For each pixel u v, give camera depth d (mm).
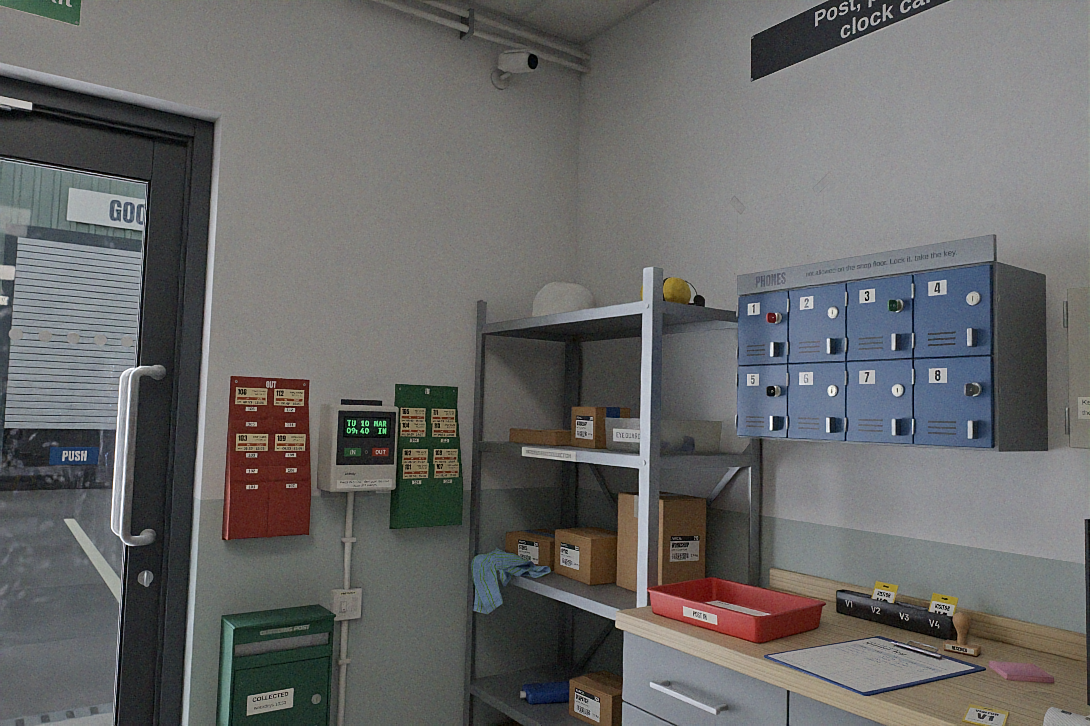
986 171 1713
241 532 2133
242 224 2224
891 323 1639
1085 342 1469
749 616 1553
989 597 1654
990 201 1702
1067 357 1562
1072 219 1570
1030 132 1644
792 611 1600
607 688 2213
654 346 1930
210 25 2195
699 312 2027
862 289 1699
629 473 2589
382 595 2420
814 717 1378
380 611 2415
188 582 2188
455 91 2635
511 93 2764
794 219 2117
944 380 1541
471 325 2636
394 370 2471
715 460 2040
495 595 2419
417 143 2547
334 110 2392
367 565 2396
